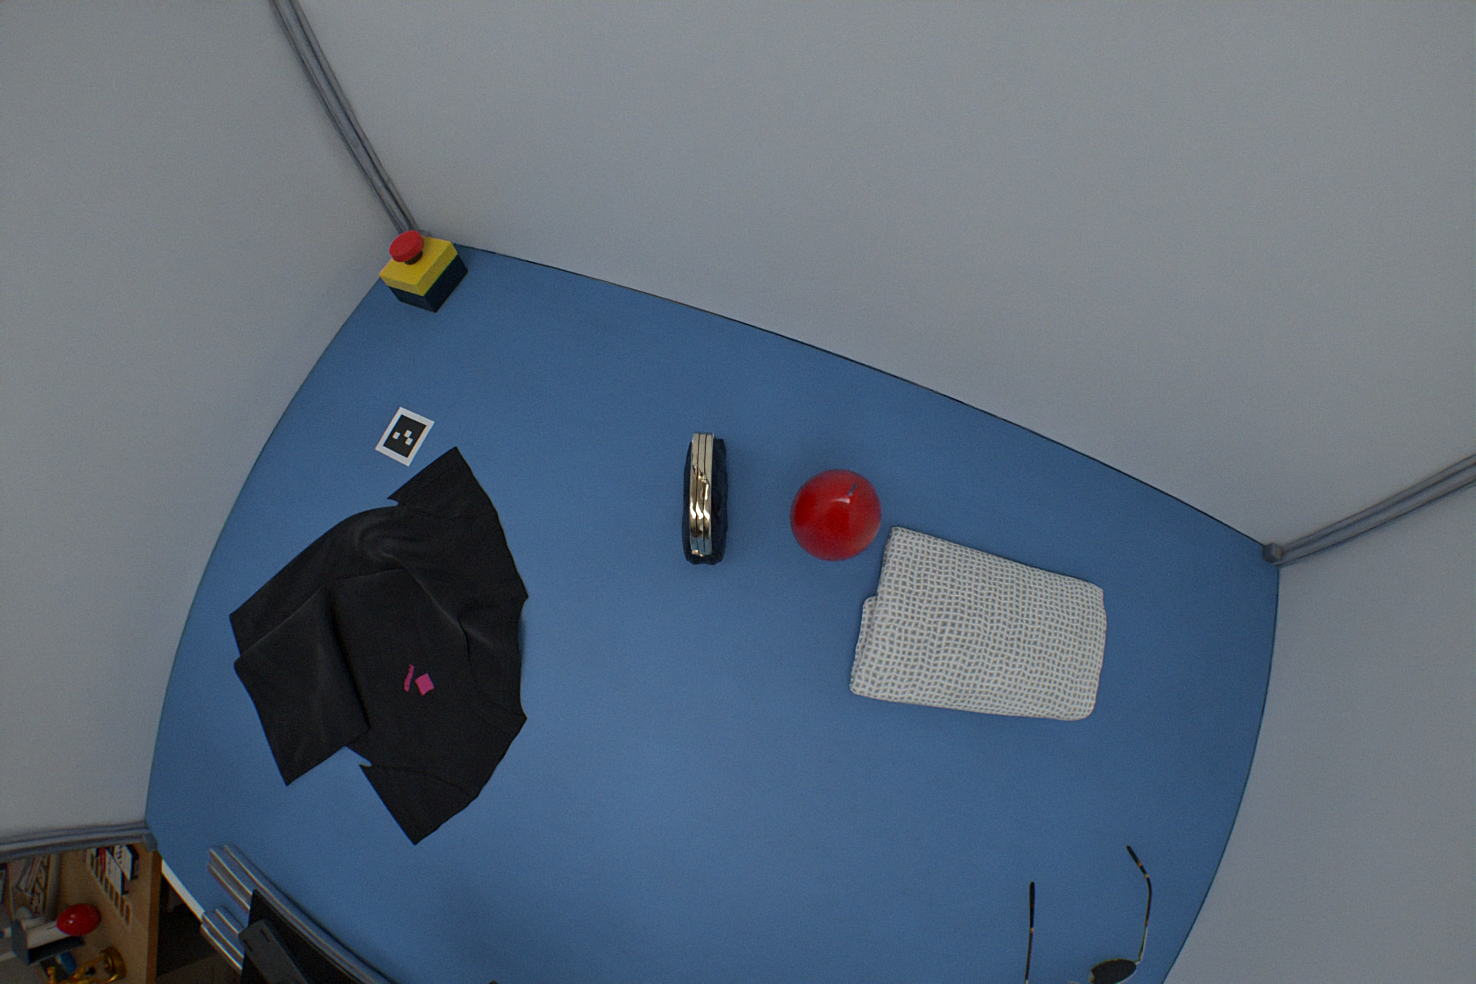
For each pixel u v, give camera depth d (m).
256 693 0.371
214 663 0.381
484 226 0.525
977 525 0.445
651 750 0.378
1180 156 0.190
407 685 0.388
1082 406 0.413
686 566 0.433
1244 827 0.293
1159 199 0.221
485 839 0.344
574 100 0.330
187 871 0.271
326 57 0.315
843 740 0.380
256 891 0.257
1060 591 0.387
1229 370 0.289
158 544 0.347
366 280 0.545
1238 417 0.318
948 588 0.390
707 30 0.249
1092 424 0.427
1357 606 0.268
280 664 0.381
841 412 0.486
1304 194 0.150
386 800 0.348
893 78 0.240
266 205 0.363
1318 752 0.247
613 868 0.340
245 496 0.454
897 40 0.217
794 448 0.472
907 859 0.341
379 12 0.264
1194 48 0.132
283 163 0.357
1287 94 0.113
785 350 0.511
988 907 0.317
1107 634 0.404
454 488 0.456
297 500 0.453
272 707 0.370
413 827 0.341
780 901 0.330
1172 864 0.308
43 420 0.181
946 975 0.293
